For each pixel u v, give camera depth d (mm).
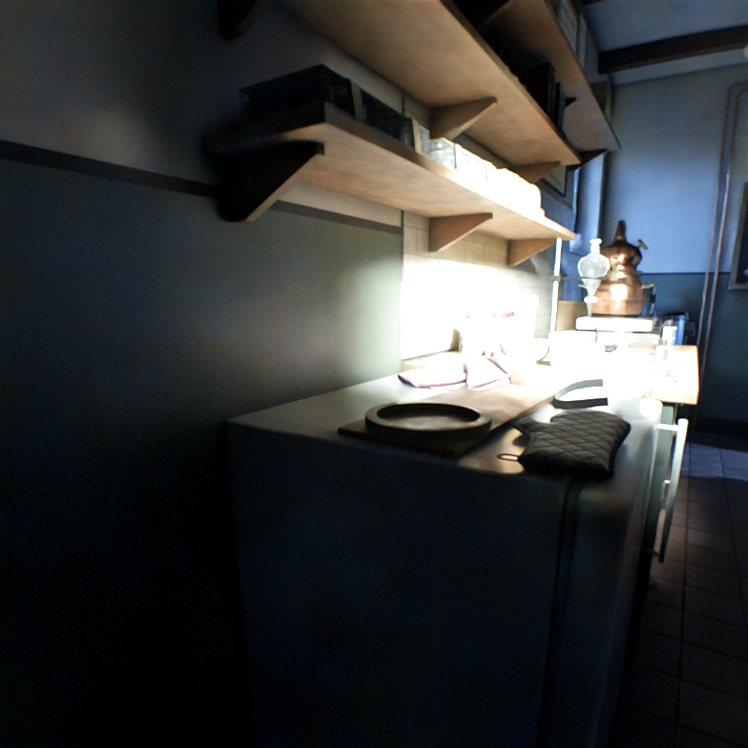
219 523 790
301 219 863
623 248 1853
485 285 1626
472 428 629
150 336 649
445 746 658
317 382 959
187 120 653
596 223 3254
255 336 807
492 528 553
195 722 795
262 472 744
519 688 576
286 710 839
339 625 722
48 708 588
